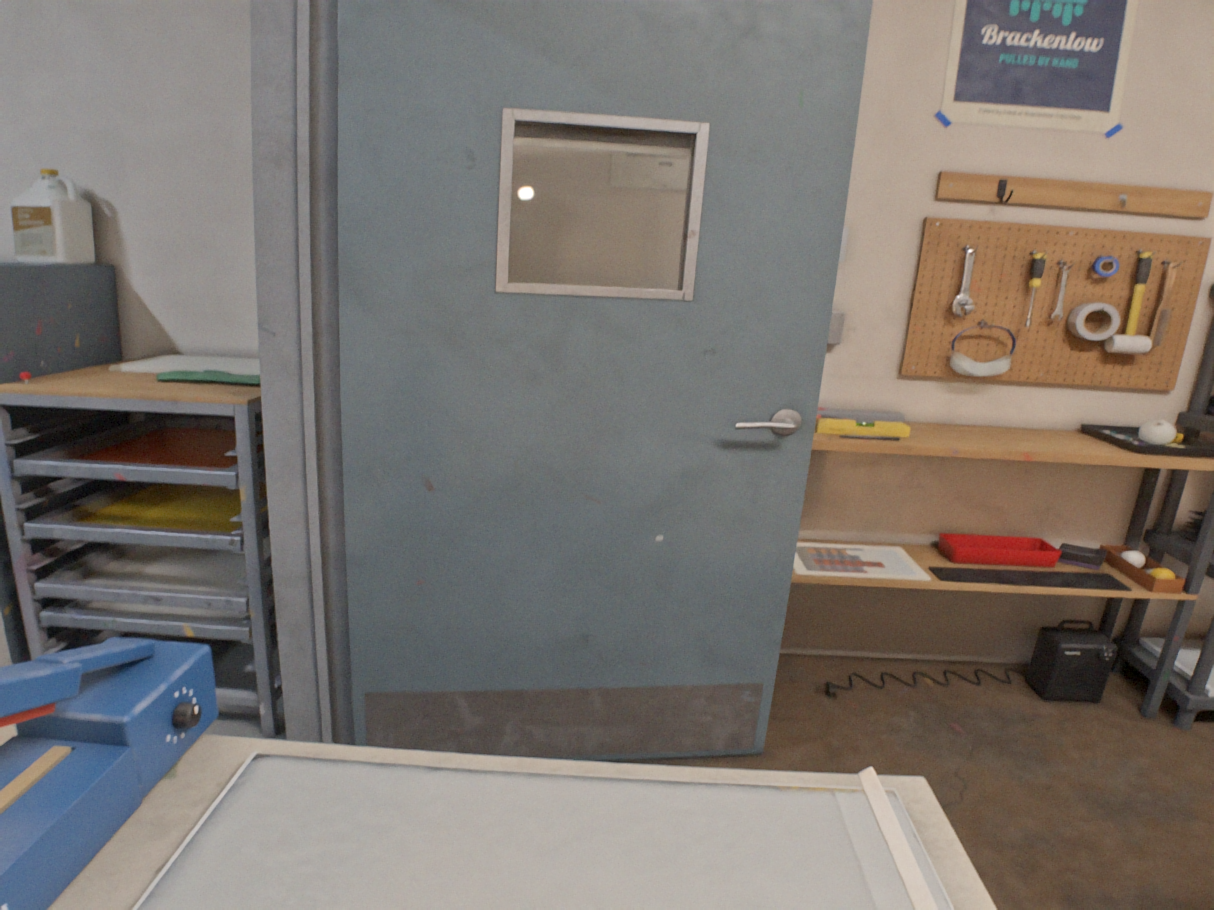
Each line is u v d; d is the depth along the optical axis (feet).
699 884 1.620
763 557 5.929
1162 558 7.741
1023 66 6.619
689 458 5.610
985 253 7.025
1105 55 6.566
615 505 5.642
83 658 1.722
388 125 4.697
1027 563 7.400
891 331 7.336
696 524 5.772
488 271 5.040
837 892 1.610
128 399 5.566
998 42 6.569
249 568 5.930
